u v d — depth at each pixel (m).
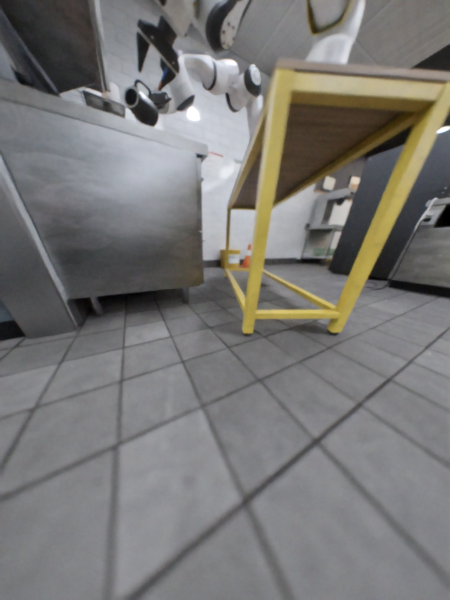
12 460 0.257
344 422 0.322
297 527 0.201
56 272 0.593
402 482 0.241
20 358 0.479
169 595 0.161
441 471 0.253
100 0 1.146
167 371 0.442
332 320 0.625
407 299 1.105
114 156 0.527
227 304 0.946
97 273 0.644
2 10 0.588
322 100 0.341
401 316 0.827
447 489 0.235
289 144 0.534
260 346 0.558
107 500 0.219
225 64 0.760
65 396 0.364
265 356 0.508
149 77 1.398
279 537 0.194
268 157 0.366
